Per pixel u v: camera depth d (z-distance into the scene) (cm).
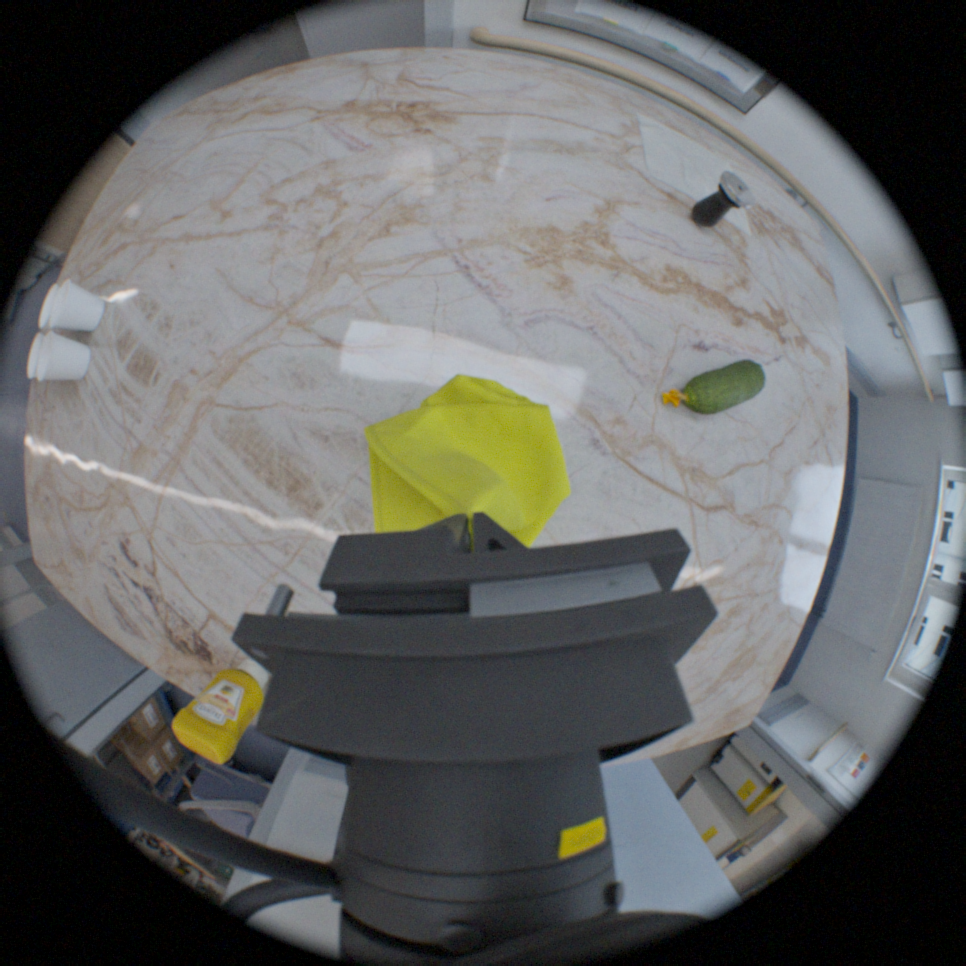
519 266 27.9
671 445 30.9
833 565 133.8
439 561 6.7
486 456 28.5
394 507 29.4
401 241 26.8
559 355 29.1
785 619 36.4
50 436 23.0
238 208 24.0
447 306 27.9
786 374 31.6
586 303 28.8
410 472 17.5
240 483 28.0
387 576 6.4
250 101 19.6
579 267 28.3
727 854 65.9
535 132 25.7
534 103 24.8
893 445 87.3
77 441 24.4
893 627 64.0
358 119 23.6
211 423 27.1
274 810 57.8
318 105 22.2
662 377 30.1
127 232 21.0
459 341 28.4
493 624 5.3
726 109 23.3
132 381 25.1
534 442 28.4
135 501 26.8
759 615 35.2
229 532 28.4
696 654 34.6
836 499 35.2
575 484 30.5
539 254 27.9
